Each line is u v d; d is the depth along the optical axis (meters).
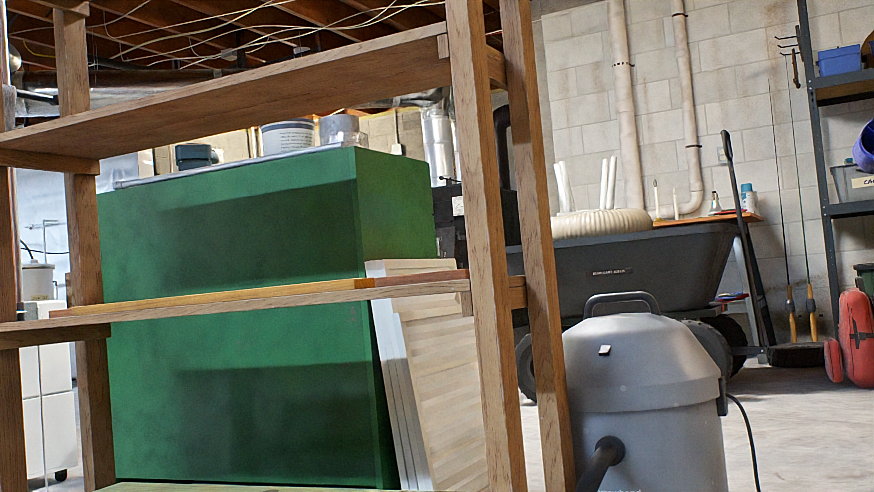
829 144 4.872
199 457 2.166
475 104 1.232
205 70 5.391
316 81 1.470
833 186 4.859
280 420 2.048
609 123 5.466
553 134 5.643
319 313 1.998
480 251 1.226
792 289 4.959
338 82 1.490
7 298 1.774
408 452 1.879
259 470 2.077
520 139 1.450
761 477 2.032
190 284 2.184
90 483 1.930
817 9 4.905
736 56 5.109
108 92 5.175
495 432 1.214
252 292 1.451
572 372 1.488
